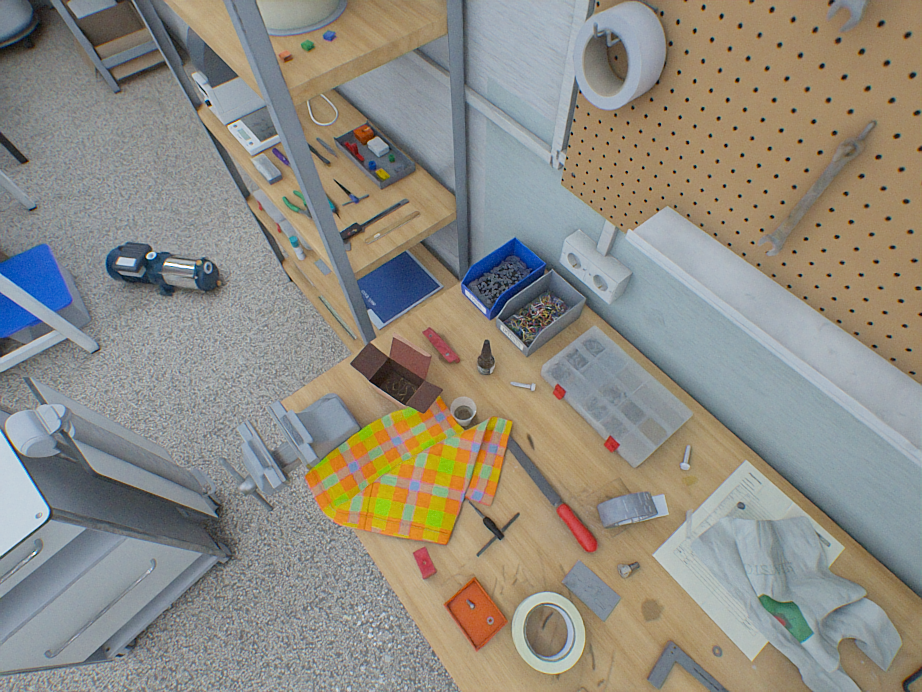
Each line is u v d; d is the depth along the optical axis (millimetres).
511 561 868
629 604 831
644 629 813
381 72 1299
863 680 773
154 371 2089
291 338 2152
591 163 848
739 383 904
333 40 845
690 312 898
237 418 1977
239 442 1929
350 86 1505
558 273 1179
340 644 1592
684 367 1005
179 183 2633
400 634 1602
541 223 1114
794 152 575
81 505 1107
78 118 2917
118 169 2697
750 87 572
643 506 815
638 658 794
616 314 1087
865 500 826
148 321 2212
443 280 1662
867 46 468
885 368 626
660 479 930
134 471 1223
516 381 1035
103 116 2921
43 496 972
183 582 1586
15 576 1003
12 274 2138
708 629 811
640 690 773
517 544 881
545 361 1056
